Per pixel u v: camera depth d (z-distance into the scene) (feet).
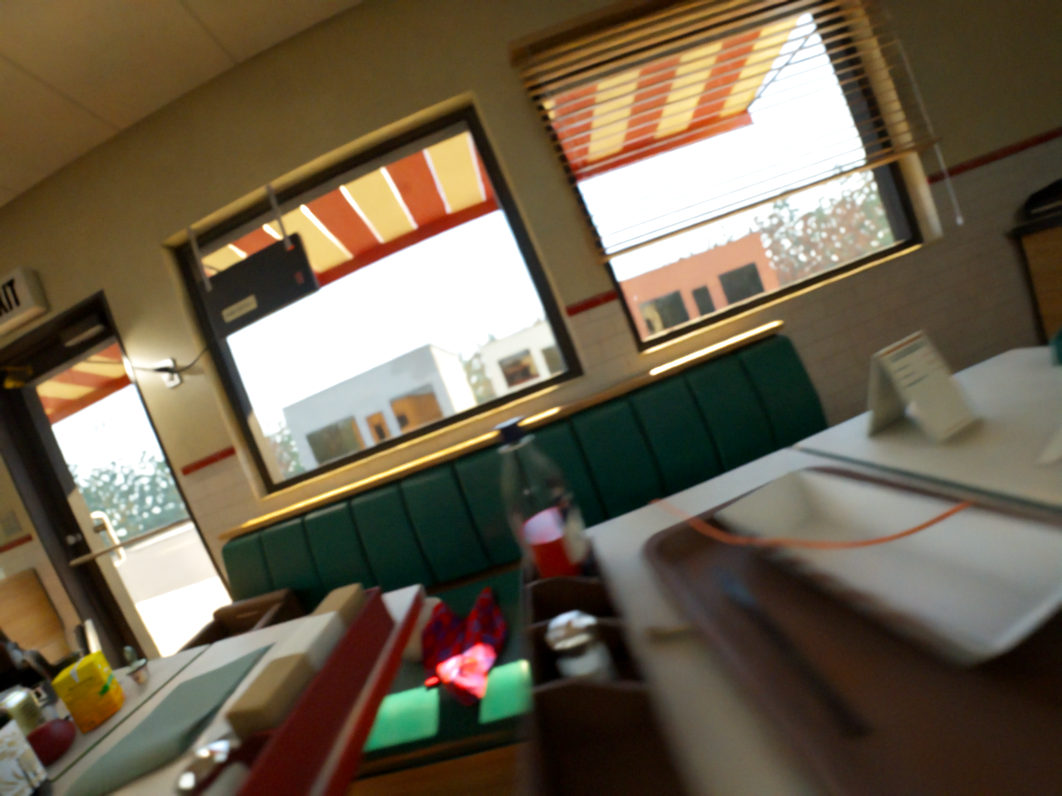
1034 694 0.396
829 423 3.116
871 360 3.051
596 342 3.132
